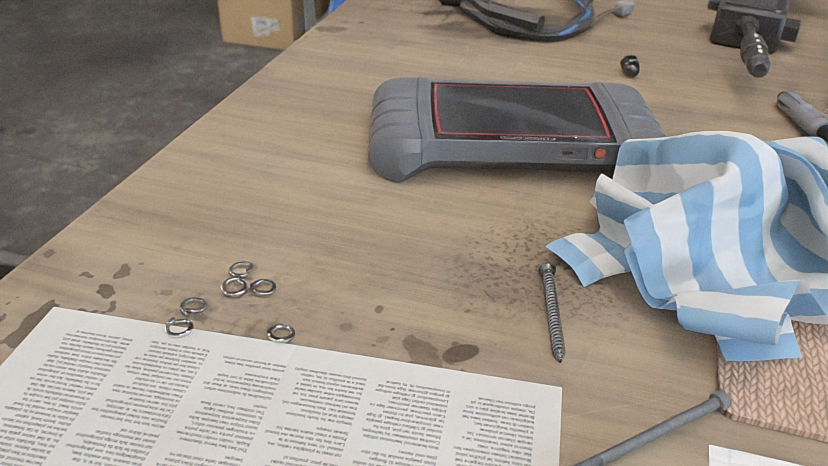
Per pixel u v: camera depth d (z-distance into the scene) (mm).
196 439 371
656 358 432
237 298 462
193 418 382
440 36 845
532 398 401
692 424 392
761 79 775
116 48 2876
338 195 563
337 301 463
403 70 762
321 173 589
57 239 505
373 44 818
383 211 548
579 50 825
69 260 487
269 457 364
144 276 476
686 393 410
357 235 522
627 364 427
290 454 366
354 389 402
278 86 720
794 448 381
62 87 2574
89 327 435
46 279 471
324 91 714
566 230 536
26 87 2564
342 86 725
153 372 407
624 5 910
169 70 2723
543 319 456
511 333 445
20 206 1969
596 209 560
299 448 369
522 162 574
